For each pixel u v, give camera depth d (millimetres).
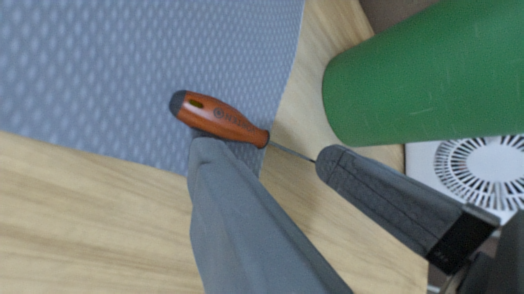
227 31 153
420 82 154
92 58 101
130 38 112
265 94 174
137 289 107
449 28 138
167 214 119
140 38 115
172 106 108
